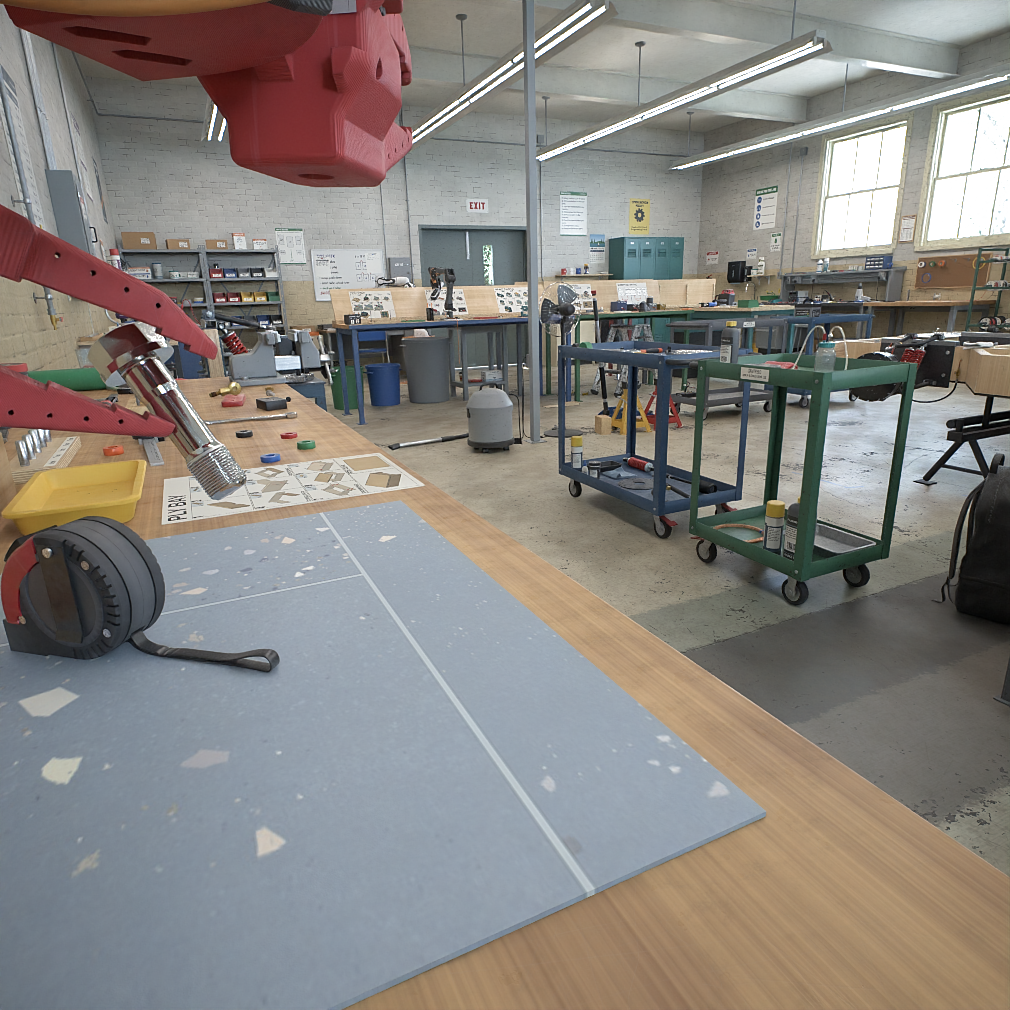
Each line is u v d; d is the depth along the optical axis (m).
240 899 0.226
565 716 0.318
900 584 2.560
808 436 2.182
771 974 0.198
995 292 7.800
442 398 7.452
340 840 0.249
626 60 7.817
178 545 0.563
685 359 2.769
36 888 0.232
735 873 0.233
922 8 6.605
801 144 9.814
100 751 0.303
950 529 3.117
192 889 0.230
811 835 0.248
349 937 0.211
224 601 0.454
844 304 8.747
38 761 0.298
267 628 0.414
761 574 2.689
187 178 8.464
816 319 6.122
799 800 0.265
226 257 8.873
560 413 3.678
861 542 2.526
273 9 0.133
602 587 2.614
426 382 7.321
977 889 0.224
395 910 0.220
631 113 7.517
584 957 0.205
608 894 0.226
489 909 0.219
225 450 0.250
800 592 2.375
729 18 6.392
